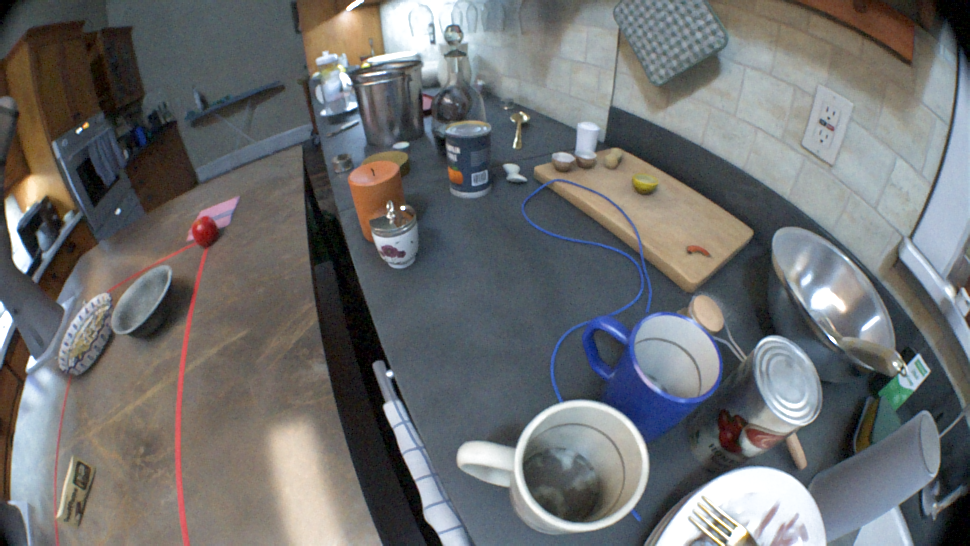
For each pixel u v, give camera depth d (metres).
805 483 0.175
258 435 0.352
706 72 0.424
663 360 0.271
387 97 0.666
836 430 0.200
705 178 0.519
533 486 0.230
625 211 0.478
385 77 0.630
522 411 0.287
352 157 0.725
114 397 0.348
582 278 0.407
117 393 0.356
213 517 0.256
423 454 0.370
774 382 0.166
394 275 0.424
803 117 0.294
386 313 0.378
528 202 0.539
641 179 0.518
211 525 0.247
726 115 0.430
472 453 0.182
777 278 0.271
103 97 1.336
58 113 0.625
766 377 0.171
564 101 0.804
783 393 0.158
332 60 0.813
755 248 0.443
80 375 0.360
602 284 0.398
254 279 0.575
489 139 0.503
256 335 0.475
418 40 1.508
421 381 0.313
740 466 0.214
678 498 0.209
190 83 2.398
